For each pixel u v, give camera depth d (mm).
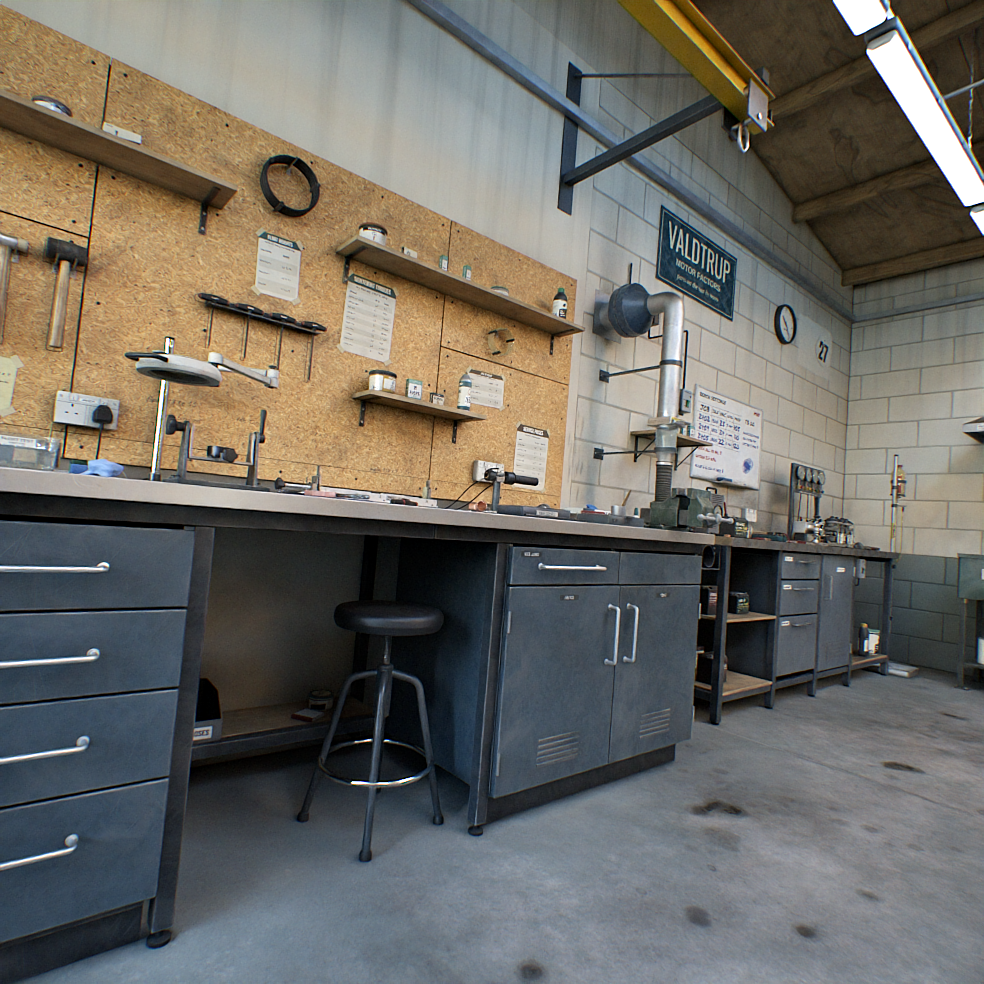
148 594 1126
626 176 3370
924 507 4941
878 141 3994
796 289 4775
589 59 3160
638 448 3471
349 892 1379
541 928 1309
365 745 2260
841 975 1239
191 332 1908
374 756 1573
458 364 2587
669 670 2223
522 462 2832
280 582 2137
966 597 4134
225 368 1856
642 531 2050
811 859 1693
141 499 1086
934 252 4822
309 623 2207
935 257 4806
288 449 2113
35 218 1652
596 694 1958
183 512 1183
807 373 4914
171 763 1174
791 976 1224
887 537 5124
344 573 2295
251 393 2030
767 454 4486
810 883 1571
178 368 1428
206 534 1210
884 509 5164
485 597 1727
